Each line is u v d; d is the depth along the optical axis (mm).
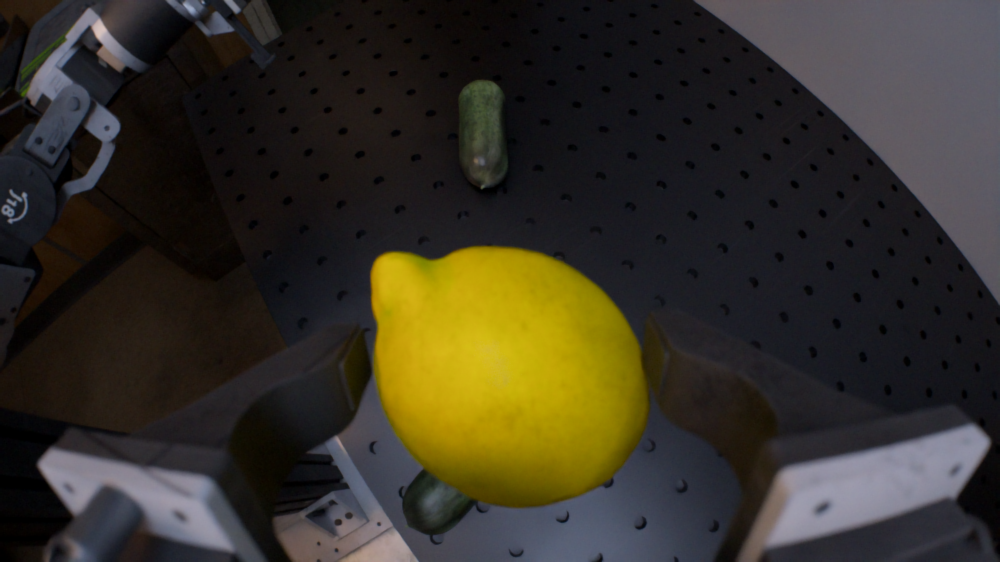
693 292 450
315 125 541
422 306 109
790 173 505
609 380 111
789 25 521
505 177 487
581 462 111
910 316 433
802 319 436
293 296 456
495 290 109
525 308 107
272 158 525
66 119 198
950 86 368
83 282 1240
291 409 100
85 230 1115
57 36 578
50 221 216
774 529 53
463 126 479
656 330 115
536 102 545
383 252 472
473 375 101
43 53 530
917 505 53
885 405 398
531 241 473
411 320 109
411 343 107
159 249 969
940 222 475
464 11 619
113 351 1190
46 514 153
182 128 778
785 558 52
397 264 116
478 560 363
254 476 85
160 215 899
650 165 508
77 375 1158
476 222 483
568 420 105
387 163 514
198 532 56
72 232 1081
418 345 106
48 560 52
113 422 1105
